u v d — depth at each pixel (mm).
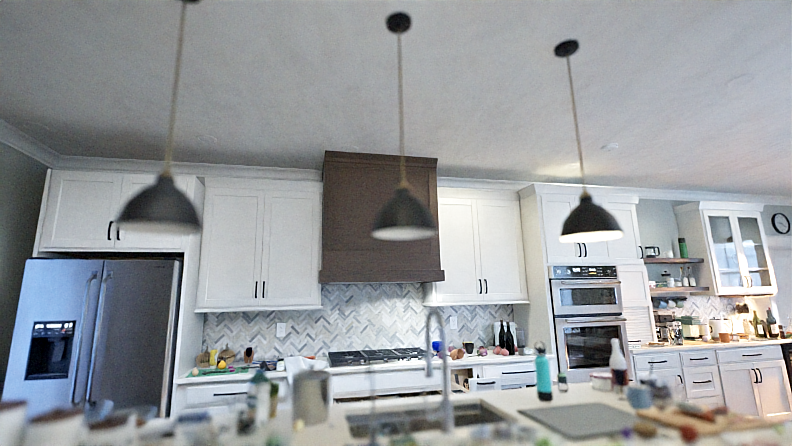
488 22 1776
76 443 1204
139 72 2105
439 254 3368
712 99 2535
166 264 2677
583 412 1690
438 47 1947
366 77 2198
